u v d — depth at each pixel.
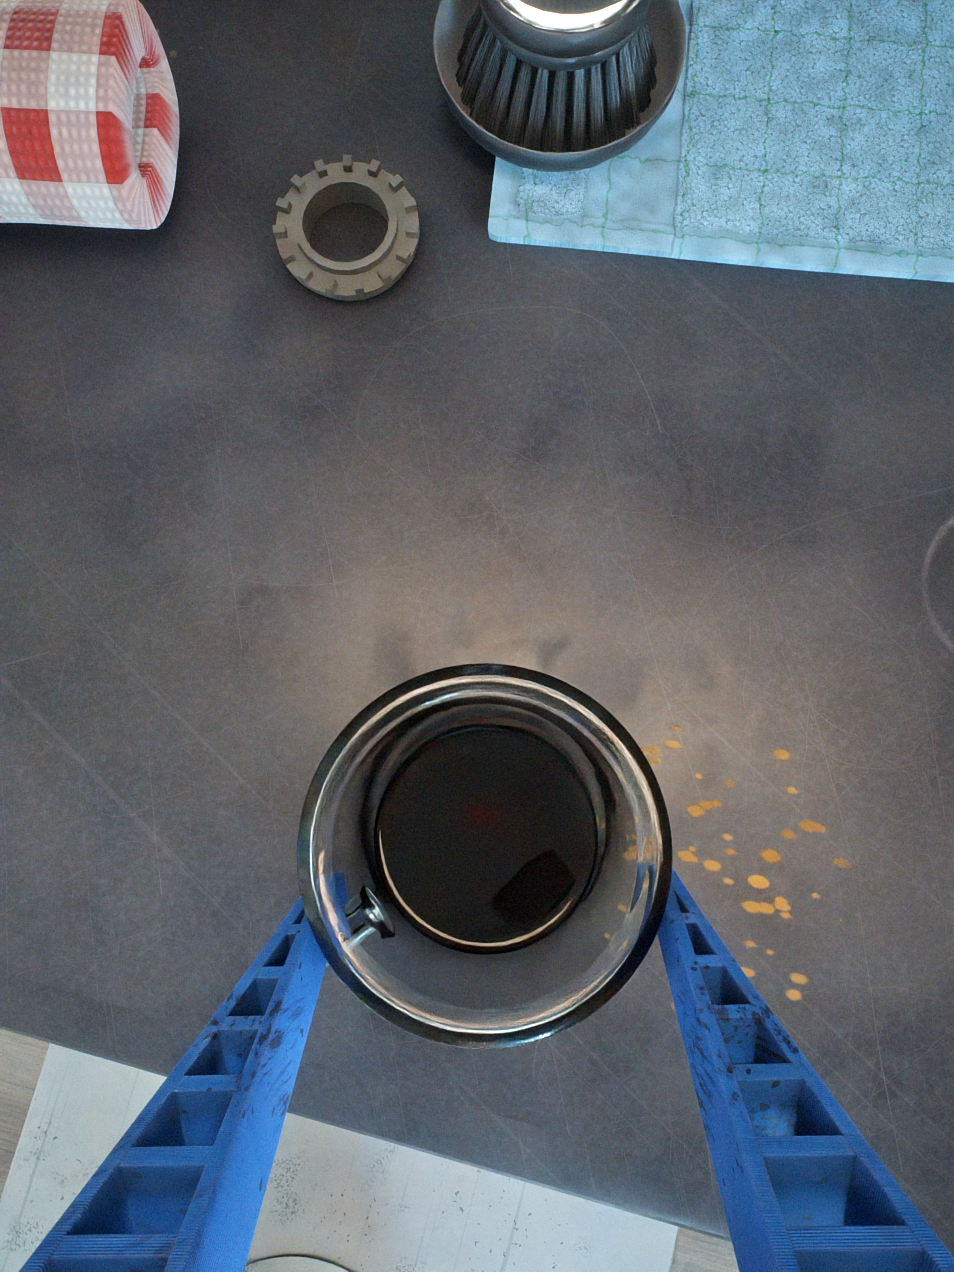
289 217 0.297
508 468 0.293
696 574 0.288
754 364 0.298
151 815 0.279
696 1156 0.264
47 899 0.276
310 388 0.298
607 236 0.300
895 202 0.301
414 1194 0.447
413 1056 0.269
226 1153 0.113
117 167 0.260
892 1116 0.265
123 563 0.290
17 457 0.295
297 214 0.293
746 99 0.306
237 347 0.300
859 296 0.300
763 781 0.279
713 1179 0.263
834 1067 0.267
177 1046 0.270
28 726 0.283
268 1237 0.445
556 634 0.286
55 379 0.299
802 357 0.298
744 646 0.285
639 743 0.281
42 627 0.287
